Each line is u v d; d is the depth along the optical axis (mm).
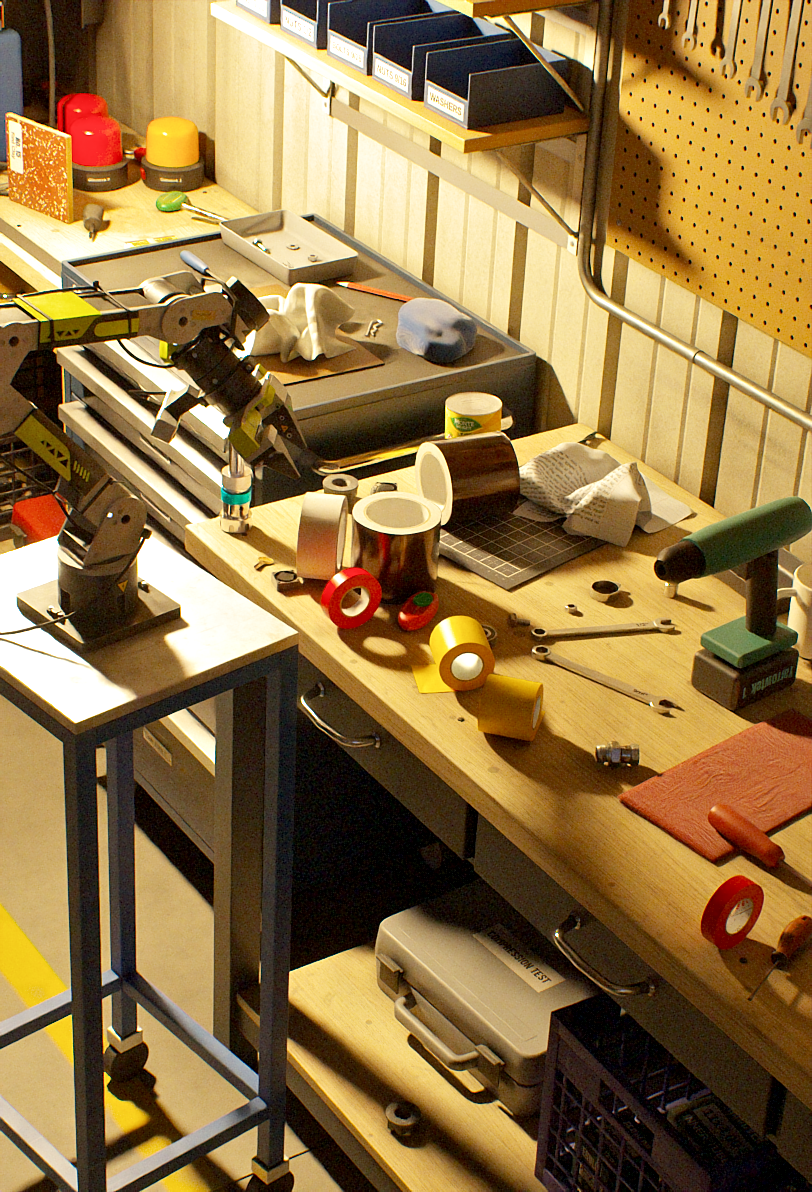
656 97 2985
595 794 2540
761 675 2694
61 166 3852
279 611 2852
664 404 3171
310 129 3782
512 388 3372
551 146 3234
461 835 2678
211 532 3006
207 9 3974
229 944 3313
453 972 3247
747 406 3024
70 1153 3286
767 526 2606
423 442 3250
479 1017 3171
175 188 4038
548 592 2914
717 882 2414
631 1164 2973
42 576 2825
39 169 3894
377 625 2826
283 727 2793
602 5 3038
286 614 2840
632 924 2357
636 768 2587
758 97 2787
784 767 2593
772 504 2636
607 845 2461
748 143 2858
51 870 3844
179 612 2753
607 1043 3189
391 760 2776
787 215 2831
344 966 3419
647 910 2368
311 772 3501
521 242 3378
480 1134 3130
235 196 4055
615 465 3172
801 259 2830
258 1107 3094
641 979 2432
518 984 3233
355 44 3253
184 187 4042
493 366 3332
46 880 3821
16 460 4723
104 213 3947
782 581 2961
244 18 3458
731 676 2676
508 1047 3128
